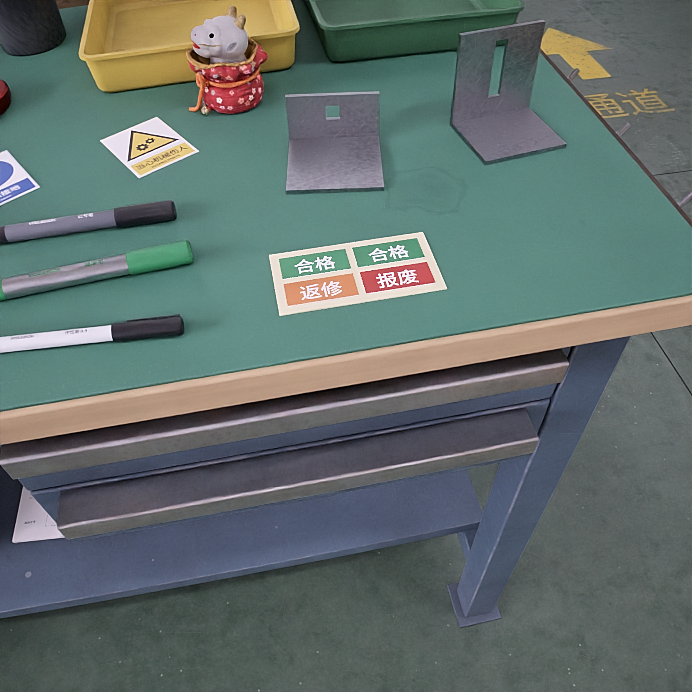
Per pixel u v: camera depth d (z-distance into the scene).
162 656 1.034
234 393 0.415
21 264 0.475
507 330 0.422
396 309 0.433
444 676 1.003
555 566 1.112
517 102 0.582
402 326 0.423
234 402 0.422
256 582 1.111
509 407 0.562
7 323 0.435
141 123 0.597
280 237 0.484
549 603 1.071
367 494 1.014
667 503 1.181
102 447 0.429
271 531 0.978
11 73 0.680
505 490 0.736
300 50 0.686
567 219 0.489
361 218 0.496
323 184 0.520
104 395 0.397
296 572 1.121
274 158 0.553
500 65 0.653
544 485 0.698
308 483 0.523
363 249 0.470
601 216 0.491
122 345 0.419
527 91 0.576
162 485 0.524
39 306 0.445
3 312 0.442
